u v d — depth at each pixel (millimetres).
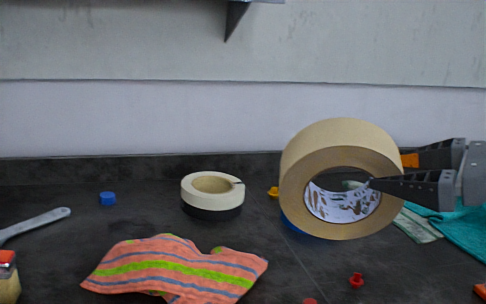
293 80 1133
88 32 965
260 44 1078
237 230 960
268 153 1179
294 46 1103
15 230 861
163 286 716
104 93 1036
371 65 1177
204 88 1096
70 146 1057
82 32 962
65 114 1029
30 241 853
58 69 975
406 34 1173
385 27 1150
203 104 1110
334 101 1204
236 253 777
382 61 1182
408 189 473
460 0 1181
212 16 1025
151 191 1072
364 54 1161
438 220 1033
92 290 750
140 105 1069
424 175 482
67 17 943
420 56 1208
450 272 888
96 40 976
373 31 1145
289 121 1189
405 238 989
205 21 1025
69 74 985
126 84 1043
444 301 807
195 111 1111
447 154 535
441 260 924
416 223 1049
